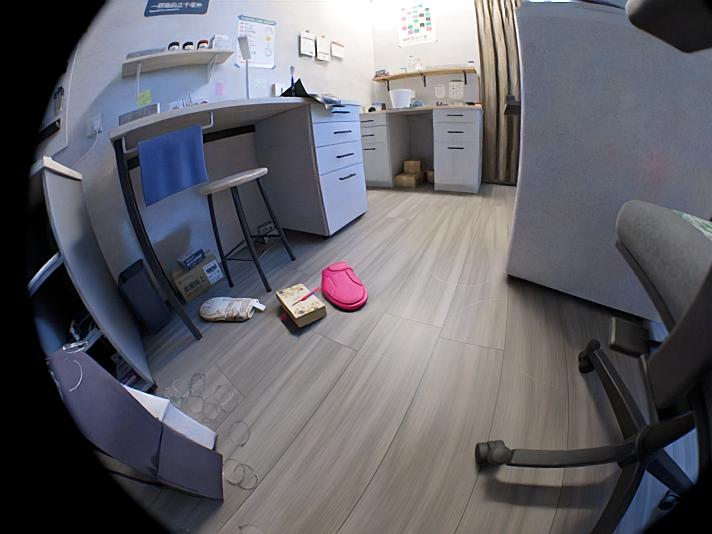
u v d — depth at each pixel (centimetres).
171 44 29.9
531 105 48.8
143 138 30.2
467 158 167.4
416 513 16.7
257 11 66.8
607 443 18.4
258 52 84.8
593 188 46.3
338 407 38.9
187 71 50.5
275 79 105.5
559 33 32.3
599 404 28.4
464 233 114.8
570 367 41.0
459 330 59.3
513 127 176.5
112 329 17.5
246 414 32.1
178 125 40.4
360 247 106.7
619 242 20.1
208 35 49.5
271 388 40.8
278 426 31.7
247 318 62.4
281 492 16.9
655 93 22.1
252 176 64.0
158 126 30.4
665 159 27.4
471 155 165.0
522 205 63.2
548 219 59.0
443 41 165.5
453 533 11.6
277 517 10.7
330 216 111.5
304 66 122.9
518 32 39.6
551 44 35.8
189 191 74.7
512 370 44.9
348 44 155.9
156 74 34.6
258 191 118.2
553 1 27.3
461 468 25.2
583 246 53.8
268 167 109.9
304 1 92.2
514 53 140.9
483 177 214.7
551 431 27.6
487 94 173.3
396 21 166.9
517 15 36.2
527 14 34.2
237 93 85.1
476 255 95.0
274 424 31.9
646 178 33.8
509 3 113.0
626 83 27.3
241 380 40.7
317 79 139.1
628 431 14.0
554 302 63.8
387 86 210.0
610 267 48.9
